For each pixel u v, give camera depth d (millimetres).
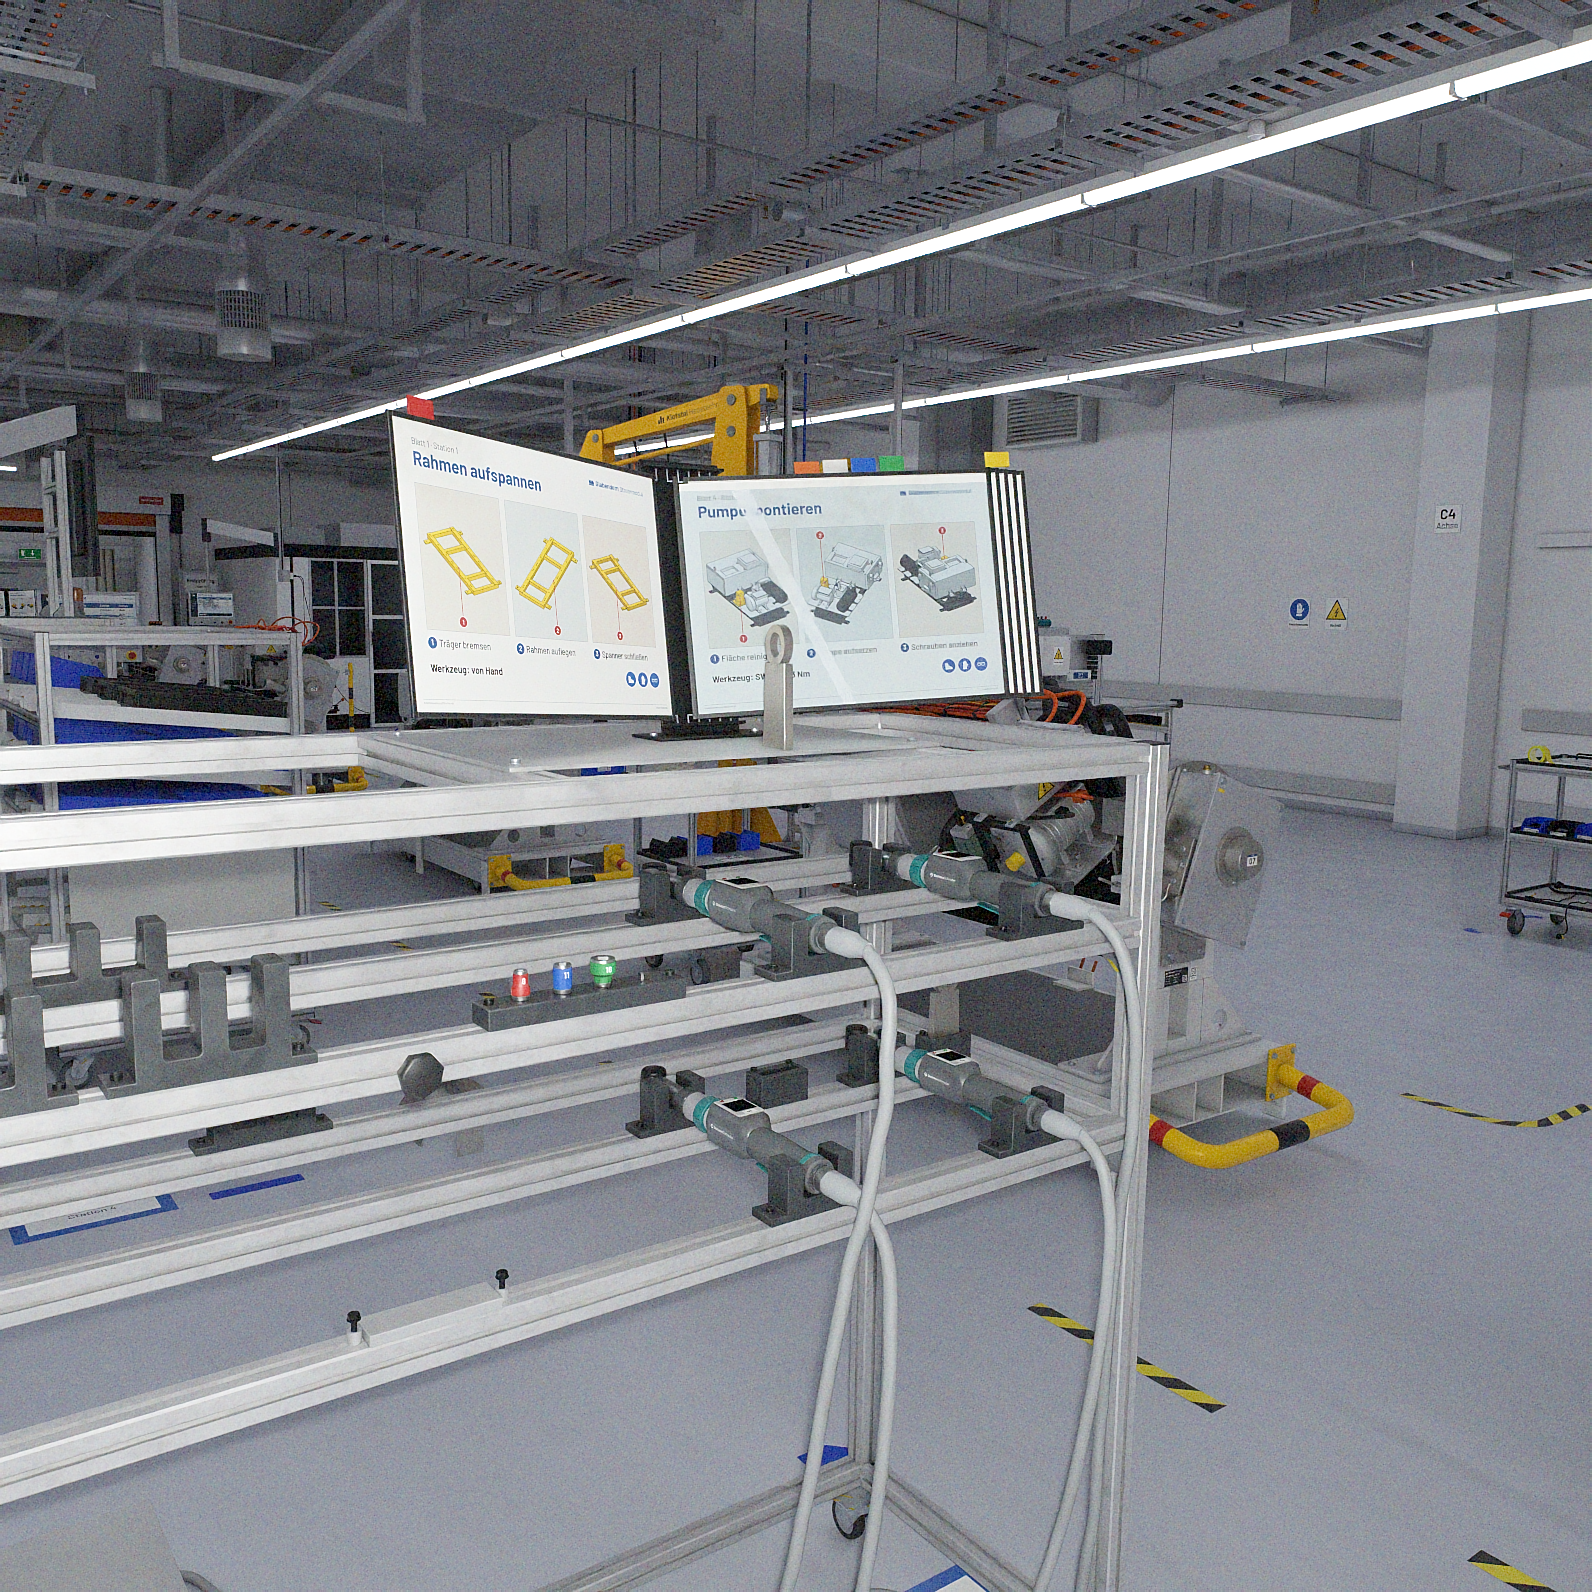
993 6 6344
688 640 1767
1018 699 5026
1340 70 4200
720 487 1785
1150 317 10573
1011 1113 1768
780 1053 2247
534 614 1549
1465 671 10218
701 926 1824
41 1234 3617
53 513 6543
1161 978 4262
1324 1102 4296
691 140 7310
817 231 6046
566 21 5244
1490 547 10161
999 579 1868
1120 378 12284
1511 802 7206
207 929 1726
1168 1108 4299
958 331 8736
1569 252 6417
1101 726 4581
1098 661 8112
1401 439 10968
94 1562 1665
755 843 6483
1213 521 12446
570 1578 2169
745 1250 1554
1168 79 7568
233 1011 1486
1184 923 4011
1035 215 5547
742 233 9873
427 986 1611
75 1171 1680
